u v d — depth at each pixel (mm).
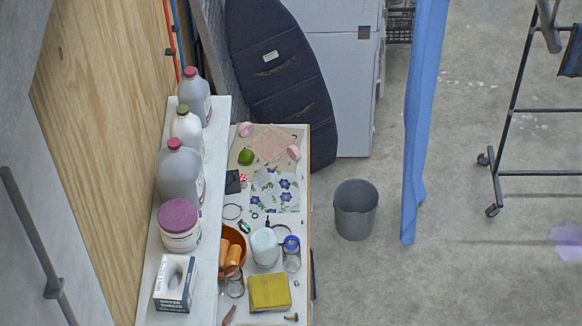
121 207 2530
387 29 5087
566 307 4224
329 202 4681
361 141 4752
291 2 3987
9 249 1595
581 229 4521
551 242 4473
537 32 5518
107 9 2366
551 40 1643
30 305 1713
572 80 5231
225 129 3216
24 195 1679
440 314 4218
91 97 2191
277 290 3279
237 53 3932
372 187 4418
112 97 2422
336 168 4834
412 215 4255
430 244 4486
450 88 5215
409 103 3890
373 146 4932
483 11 5664
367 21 4072
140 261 2805
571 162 4816
